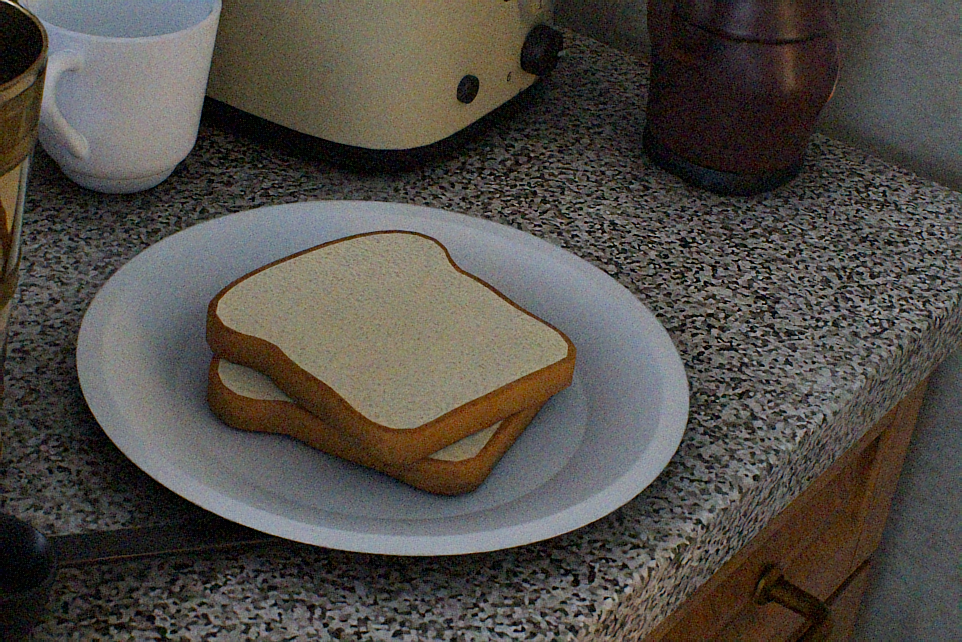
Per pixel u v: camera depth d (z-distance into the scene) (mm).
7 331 628
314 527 623
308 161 863
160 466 640
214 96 867
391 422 655
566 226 841
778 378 760
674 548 664
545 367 693
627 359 737
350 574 632
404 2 809
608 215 854
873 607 1098
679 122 875
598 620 630
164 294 738
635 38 1046
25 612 570
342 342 692
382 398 666
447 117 856
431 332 704
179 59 776
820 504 885
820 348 782
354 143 844
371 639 607
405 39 818
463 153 887
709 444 717
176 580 619
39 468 658
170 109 790
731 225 859
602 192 871
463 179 866
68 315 739
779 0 833
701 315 792
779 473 722
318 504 657
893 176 919
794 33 838
